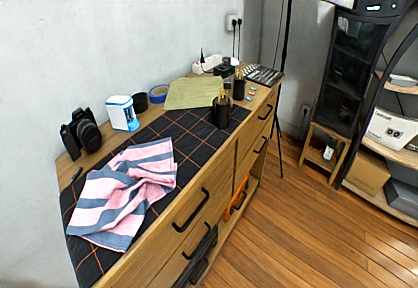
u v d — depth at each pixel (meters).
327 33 1.102
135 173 0.345
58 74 0.407
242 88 0.617
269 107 0.822
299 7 1.177
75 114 0.442
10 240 0.386
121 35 0.552
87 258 0.251
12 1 0.280
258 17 1.401
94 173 0.369
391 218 0.933
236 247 1.021
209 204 0.546
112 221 0.297
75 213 0.314
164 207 0.337
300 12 1.191
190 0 0.754
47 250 0.485
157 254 0.377
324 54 1.198
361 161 0.993
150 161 0.430
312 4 1.085
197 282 0.828
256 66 0.908
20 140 0.353
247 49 1.407
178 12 0.725
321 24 1.107
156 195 0.355
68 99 0.461
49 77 0.384
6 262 0.394
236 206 1.150
